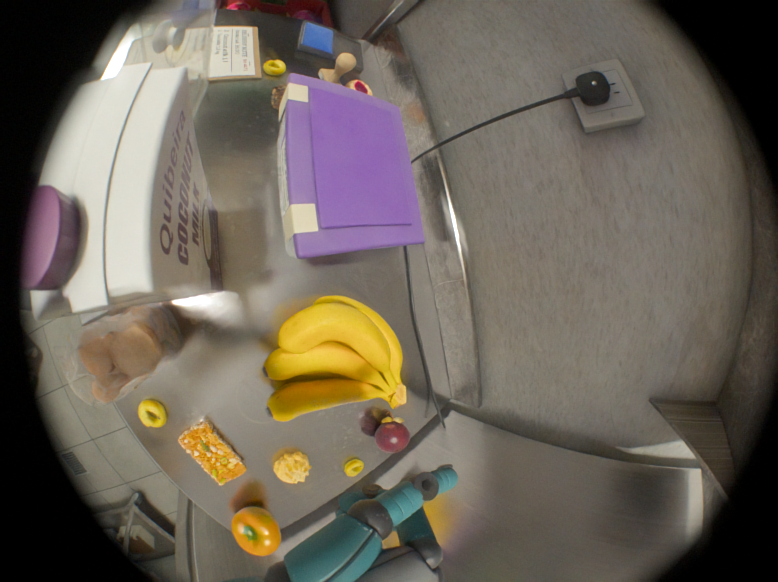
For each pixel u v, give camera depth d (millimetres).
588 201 198
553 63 142
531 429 349
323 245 161
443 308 409
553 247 254
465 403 438
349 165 171
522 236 284
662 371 150
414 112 307
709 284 88
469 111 265
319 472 238
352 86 259
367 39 287
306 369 190
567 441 286
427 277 405
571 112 164
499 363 378
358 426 293
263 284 212
